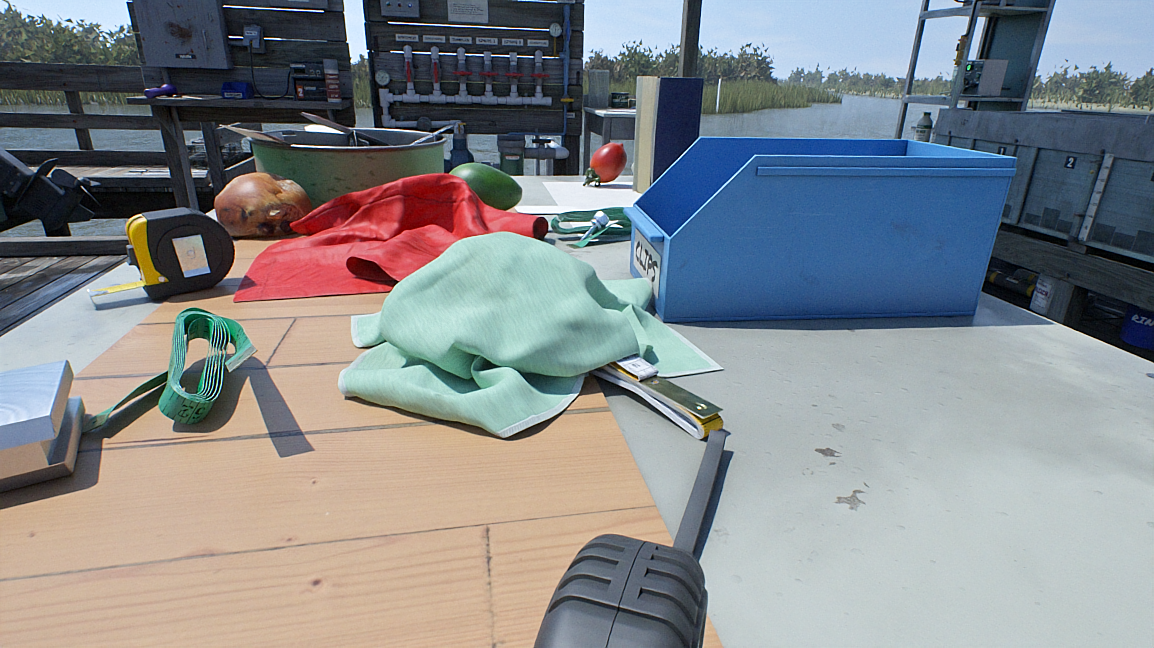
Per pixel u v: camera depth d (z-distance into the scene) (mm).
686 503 293
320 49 3380
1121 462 337
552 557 255
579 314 381
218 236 532
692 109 1034
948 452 340
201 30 3152
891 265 513
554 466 313
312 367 408
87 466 303
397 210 670
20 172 4322
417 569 247
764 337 483
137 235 496
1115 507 301
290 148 760
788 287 508
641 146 1019
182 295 525
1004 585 252
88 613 224
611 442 335
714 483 301
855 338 486
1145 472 329
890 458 333
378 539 262
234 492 288
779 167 469
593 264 654
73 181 4432
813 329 501
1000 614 238
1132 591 251
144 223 497
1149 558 269
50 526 265
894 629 230
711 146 596
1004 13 3644
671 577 150
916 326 514
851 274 511
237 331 407
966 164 489
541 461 317
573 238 753
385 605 230
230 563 247
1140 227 2548
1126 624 236
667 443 340
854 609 238
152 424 339
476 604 231
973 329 511
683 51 3716
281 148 768
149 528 265
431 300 398
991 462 333
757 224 485
